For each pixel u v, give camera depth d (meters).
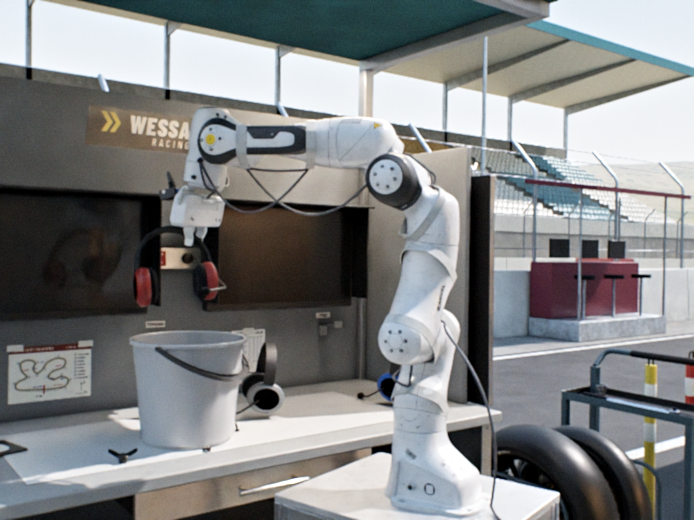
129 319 2.043
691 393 3.620
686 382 3.637
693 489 2.751
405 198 1.403
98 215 1.910
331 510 1.383
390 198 1.402
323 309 2.447
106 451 1.600
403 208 1.418
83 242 1.888
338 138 1.482
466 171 2.138
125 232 1.954
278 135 1.484
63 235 1.857
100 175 1.986
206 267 1.610
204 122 1.612
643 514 2.565
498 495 1.483
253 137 1.493
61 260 1.855
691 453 2.739
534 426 2.642
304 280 2.307
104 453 1.585
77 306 1.882
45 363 1.909
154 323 2.087
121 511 2.041
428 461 1.414
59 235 1.851
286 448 1.649
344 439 1.734
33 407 1.894
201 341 1.844
